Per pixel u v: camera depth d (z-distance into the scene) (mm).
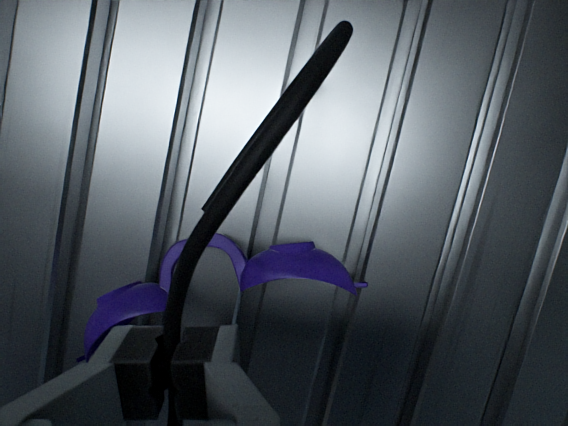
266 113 140
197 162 142
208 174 143
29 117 139
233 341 89
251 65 138
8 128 140
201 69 149
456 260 151
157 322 163
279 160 154
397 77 150
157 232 147
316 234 146
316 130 141
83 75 139
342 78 139
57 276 150
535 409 157
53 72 137
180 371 82
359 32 137
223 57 137
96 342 142
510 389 157
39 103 139
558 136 142
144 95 139
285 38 137
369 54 138
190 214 145
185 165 154
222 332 92
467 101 140
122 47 136
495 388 165
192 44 139
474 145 154
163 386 95
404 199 145
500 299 150
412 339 152
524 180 144
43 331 150
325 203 145
